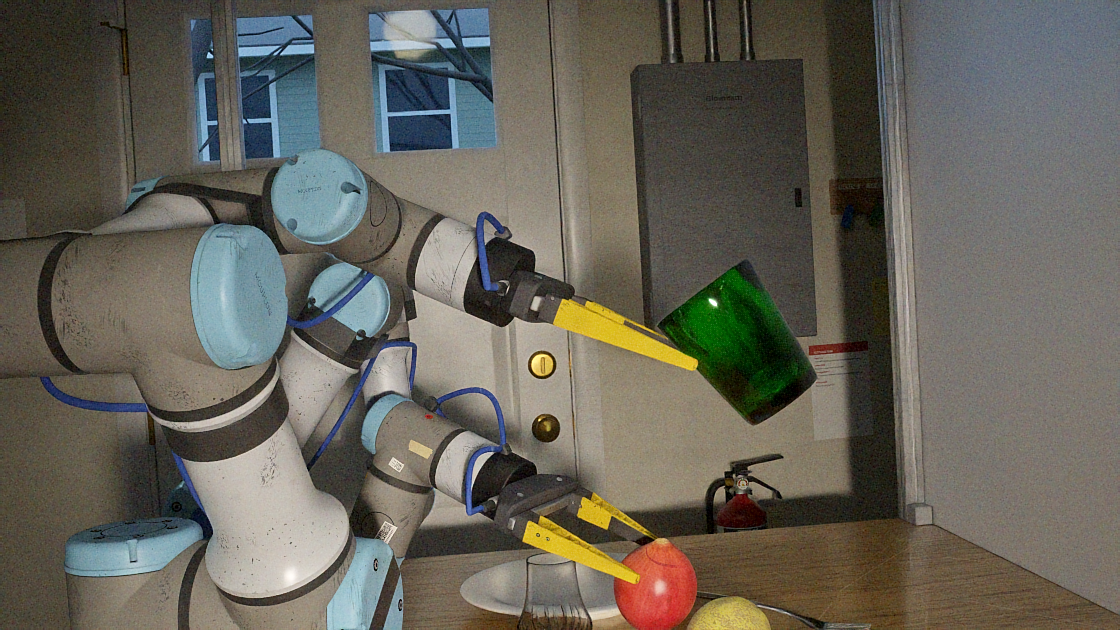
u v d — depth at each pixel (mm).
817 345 2517
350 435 2419
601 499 1026
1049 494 1273
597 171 2455
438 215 847
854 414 2531
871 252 2524
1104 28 1105
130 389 2352
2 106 2322
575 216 2437
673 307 2366
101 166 2331
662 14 2413
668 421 2489
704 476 2501
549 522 949
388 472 1037
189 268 548
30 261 570
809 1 2491
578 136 2431
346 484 2421
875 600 1256
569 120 2429
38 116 2330
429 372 2435
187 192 744
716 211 2368
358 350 1038
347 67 2393
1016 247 1316
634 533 991
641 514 2489
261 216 759
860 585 1319
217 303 544
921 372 1617
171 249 557
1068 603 1196
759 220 2378
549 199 2446
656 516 2493
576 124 2430
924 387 1610
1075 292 1193
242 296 556
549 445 2463
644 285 2442
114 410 650
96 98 2326
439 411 1074
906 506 1630
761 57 2484
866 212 2491
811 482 2527
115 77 2331
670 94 2350
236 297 550
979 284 1417
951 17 1445
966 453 1485
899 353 1621
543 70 2436
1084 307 1177
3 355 575
